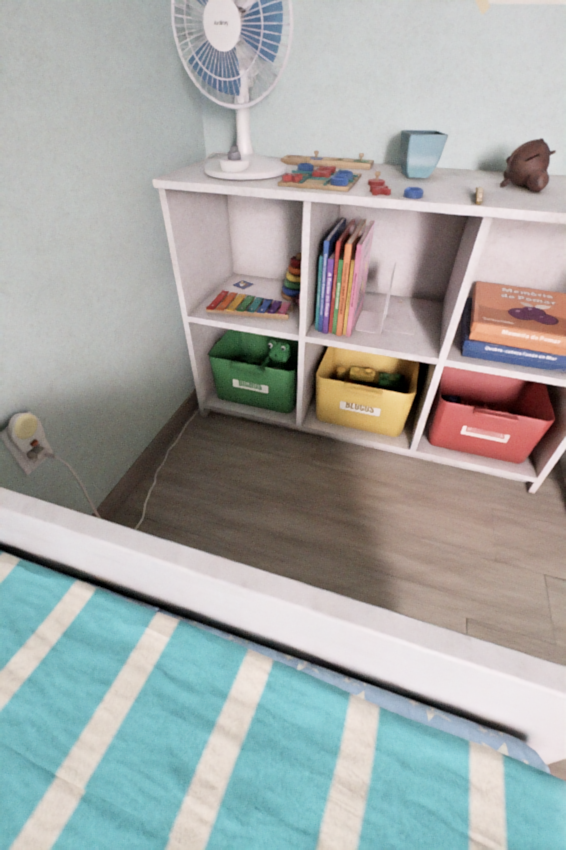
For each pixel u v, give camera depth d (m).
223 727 0.390
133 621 0.466
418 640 0.363
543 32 0.868
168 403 1.344
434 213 1.137
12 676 0.419
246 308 1.249
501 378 1.357
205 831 0.335
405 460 1.335
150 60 0.933
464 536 1.122
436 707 0.440
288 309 1.231
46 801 0.349
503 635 0.928
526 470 1.214
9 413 0.777
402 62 0.968
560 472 1.298
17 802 0.348
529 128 0.973
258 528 1.139
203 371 1.393
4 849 0.328
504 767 0.371
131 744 0.378
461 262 1.016
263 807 0.346
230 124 1.168
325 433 1.346
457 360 1.036
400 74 0.983
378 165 1.088
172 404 1.370
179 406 1.421
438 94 0.985
